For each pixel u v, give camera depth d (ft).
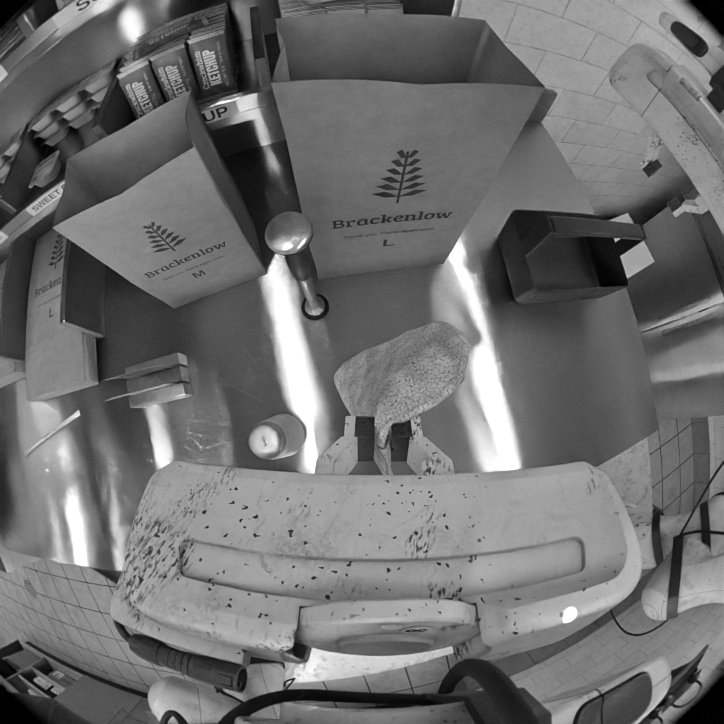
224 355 1.553
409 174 0.908
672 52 0.758
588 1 0.702
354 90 0.572
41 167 0.852
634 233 1.176
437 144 0.779
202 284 1.468
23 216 0.849
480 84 0.558
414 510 0.379
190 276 1.356
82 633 3.551
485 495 0.390
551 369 1.567
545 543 0.321
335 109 0.623
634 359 1.585
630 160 2.460
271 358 1.555
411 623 0.233
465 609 0.252
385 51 0.753
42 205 0.873
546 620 0.213
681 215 2.671
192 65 0.800
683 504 4.205
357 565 0.327
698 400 3.000
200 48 0.715
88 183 0.879
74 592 3.758
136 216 0.856
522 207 1.712
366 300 1.604
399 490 0.406
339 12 0.717
